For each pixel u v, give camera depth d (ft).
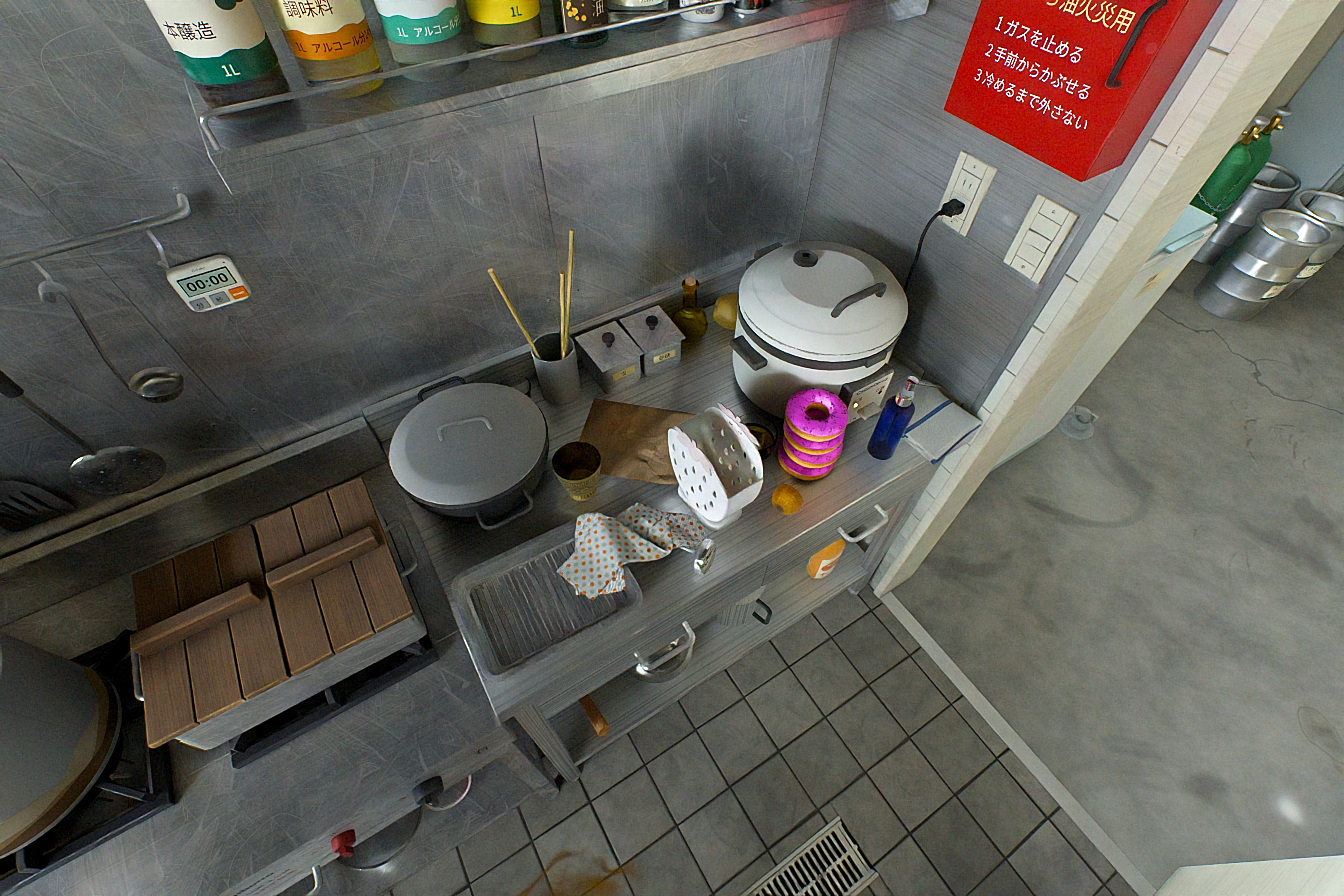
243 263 2.705
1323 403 7.534
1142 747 5.157
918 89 3.315
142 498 3.225
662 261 4.062
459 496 3.067
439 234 3.100
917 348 4.130
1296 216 7.912
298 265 2.836
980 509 6.565
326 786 2.755
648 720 5.254
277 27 2.225
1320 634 5.763
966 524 6.451
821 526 3.488
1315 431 7.263
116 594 3.297
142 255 2.483
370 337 3.291
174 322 2.720
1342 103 7.917
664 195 3.693
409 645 2.996
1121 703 5.370
